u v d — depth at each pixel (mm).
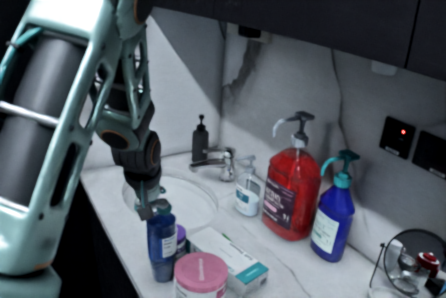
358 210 1053
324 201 996
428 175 848
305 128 1187
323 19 596
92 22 283
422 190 868
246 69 1404
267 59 1289
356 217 1064
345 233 979
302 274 976
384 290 920
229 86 1523
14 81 1131
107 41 297
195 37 1417
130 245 1027
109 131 522
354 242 1084
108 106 499
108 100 482
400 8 476
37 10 281
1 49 1071
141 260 976
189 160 1540
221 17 850
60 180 1353
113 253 1172
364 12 526
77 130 291
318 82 1105
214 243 991
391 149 917
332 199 973
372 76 939
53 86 283
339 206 959
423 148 840
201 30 1418
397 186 928
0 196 262
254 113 1408
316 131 1148
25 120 274
